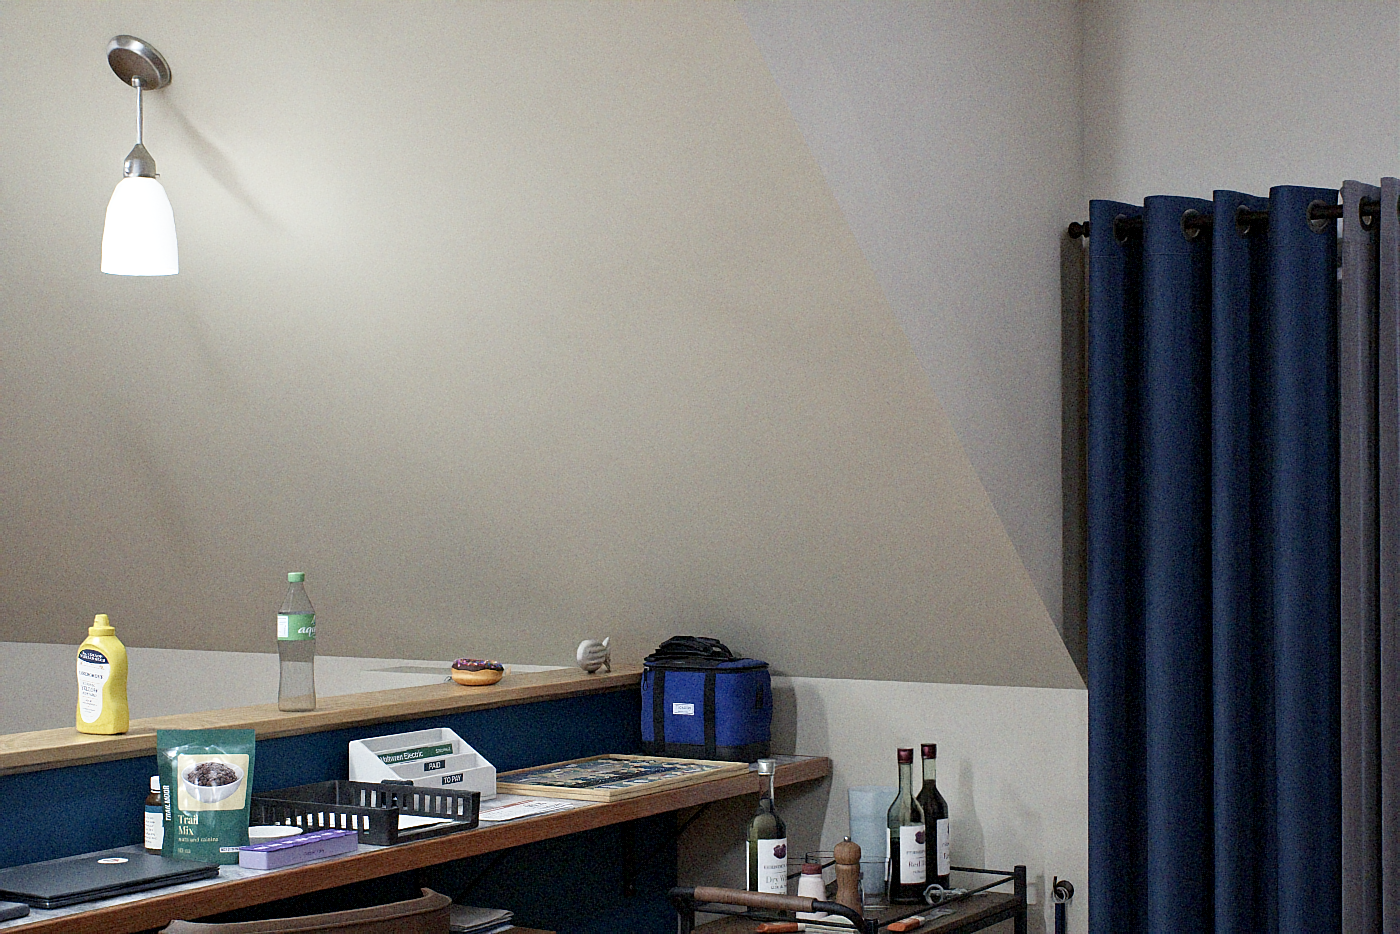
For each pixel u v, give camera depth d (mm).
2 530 5631
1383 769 4003
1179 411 4231
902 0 3822
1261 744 4252
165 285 4491
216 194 4188
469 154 3841
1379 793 4121
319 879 3410
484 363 4320
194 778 3420
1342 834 4045
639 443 4351
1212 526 4167
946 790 4654
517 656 5212
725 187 3681
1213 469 4159
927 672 4646
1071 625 4423
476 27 3586
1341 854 4129
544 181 3829
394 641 5367
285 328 4463
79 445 5141
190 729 3434
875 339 3855
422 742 4156
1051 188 4359
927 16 3903
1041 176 4318
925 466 4091
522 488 4628
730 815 4932
